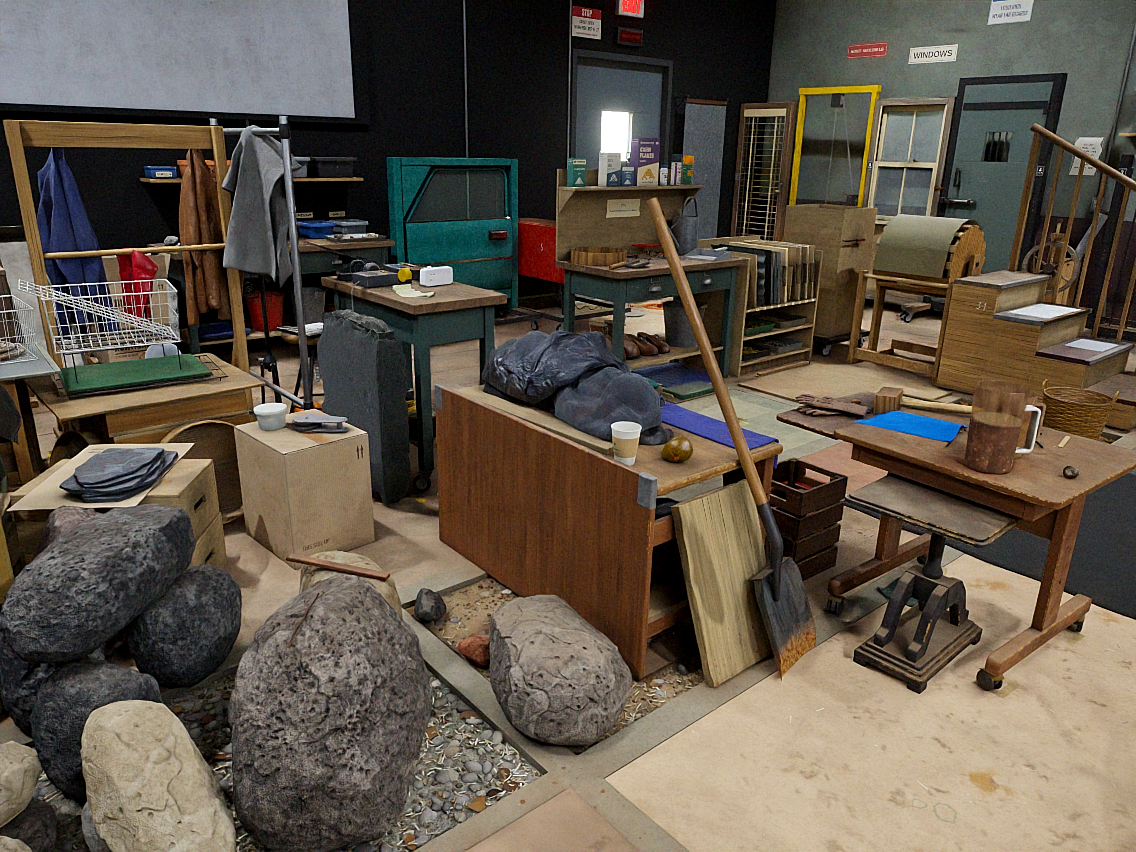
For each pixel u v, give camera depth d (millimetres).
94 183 5146
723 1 8250
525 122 7097
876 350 6126
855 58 8200
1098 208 5115
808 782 1986
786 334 6167
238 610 2377
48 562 1913
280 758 1663
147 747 1663
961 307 5168
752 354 5629
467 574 2917
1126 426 4590
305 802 1654
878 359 5785
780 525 2871
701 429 2639
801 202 8978
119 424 3023
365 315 3429
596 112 7683
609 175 4932
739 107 8804
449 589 2836
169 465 2741
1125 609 2768
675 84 8118
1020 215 5459
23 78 4758
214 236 3921
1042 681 2388
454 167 6373
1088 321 6603
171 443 2958
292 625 1822
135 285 3653
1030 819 1889
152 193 5371
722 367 5492
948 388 5333
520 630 2187
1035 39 6953
